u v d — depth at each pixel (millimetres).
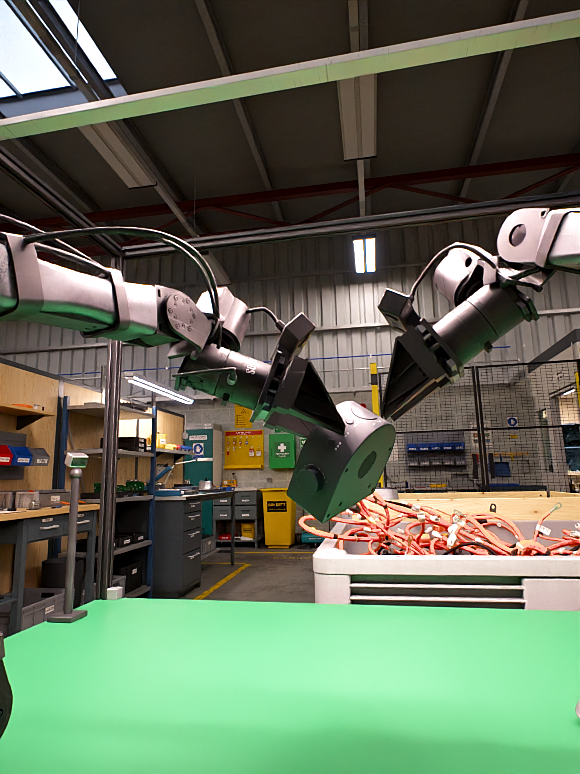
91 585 3215
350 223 1294
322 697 669
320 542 7278
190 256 491
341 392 7974
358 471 613
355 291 8541
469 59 5441
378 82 5732
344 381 8292
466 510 2188
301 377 570
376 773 495
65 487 3935
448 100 6032
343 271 8585
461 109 6186
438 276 649
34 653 866
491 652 822
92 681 739
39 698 685
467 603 1204
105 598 1243
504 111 6236
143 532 4388
